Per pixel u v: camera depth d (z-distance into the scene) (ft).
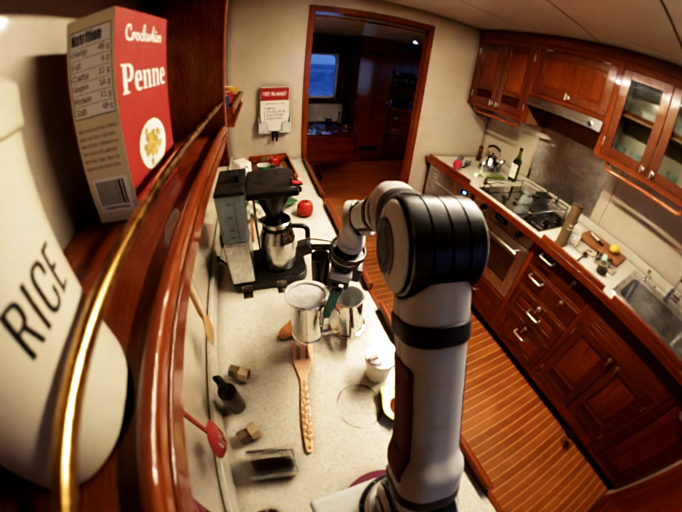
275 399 1.836
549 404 4.665
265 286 2.757
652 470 2.072
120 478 0.165
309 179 5.185
